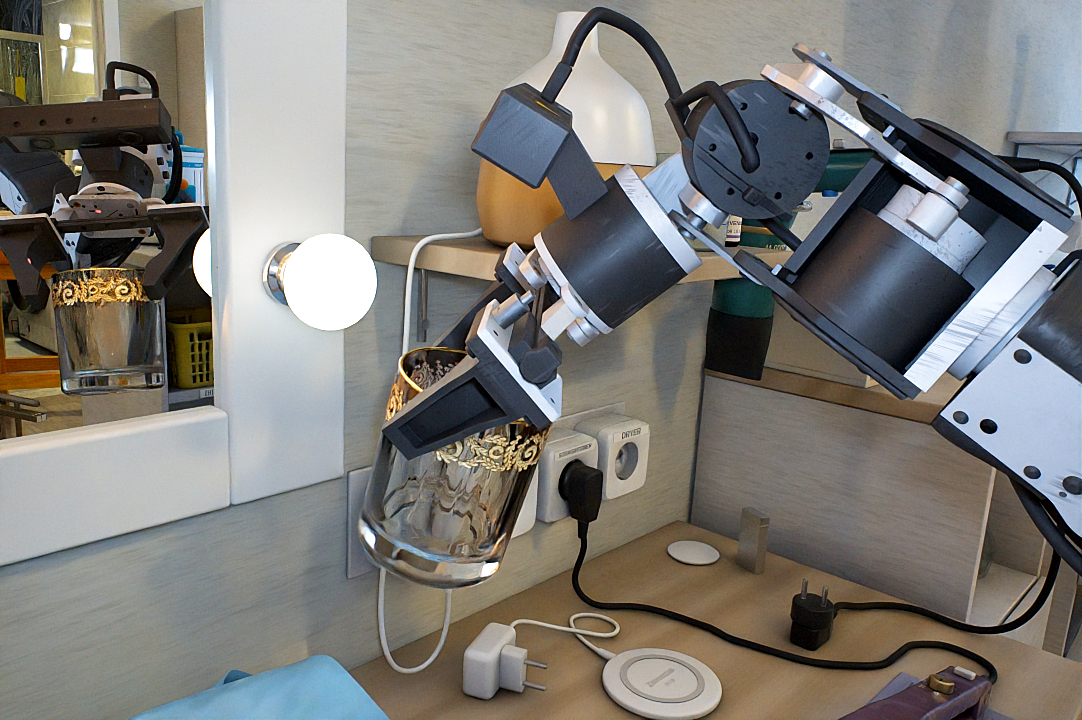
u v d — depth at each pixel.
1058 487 0.305
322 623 0.688
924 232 0.320
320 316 0.520
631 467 0.896
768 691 0.712
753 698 0.702
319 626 0.686
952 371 0.334
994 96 1.696
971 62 1.562
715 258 0.638
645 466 0.903
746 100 0.350
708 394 1.048
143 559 0.566
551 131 0.316
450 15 0.670
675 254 0.366
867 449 0.922
